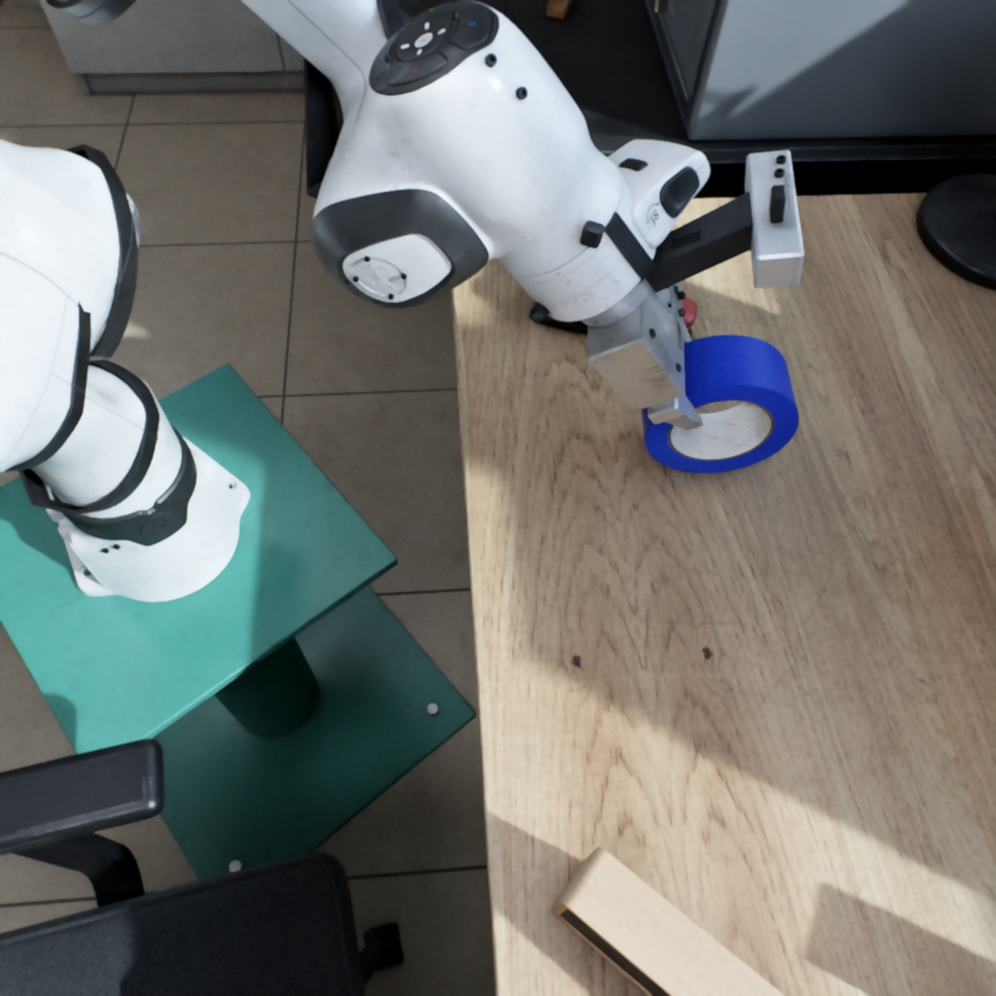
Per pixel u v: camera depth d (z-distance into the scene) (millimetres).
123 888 805
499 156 409
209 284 1773
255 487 868
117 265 568
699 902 512
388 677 1317
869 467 690
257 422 912
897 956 500
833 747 566
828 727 573
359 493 1510
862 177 962
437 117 395
